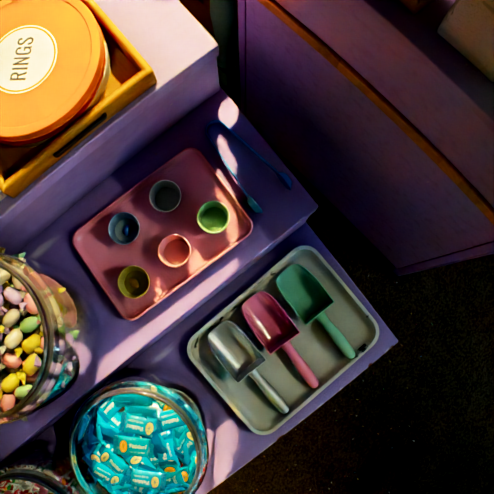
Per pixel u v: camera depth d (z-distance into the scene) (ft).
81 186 3.143
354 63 2.620
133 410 3.380
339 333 3.812
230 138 3.327
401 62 2.275
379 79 2.556
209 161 3.321
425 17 2.070
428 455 5.171
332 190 4.726
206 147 3.325
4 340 2.724
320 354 3.909
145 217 3.297
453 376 5.206
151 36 2.724
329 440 5.184
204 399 3.907
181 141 3.328
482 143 2.264
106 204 3.312
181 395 3.458
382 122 2.932
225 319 3.915
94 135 2.700
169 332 3.930
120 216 3.233
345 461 5.174
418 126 2.626
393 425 5.188
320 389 3.835
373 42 2.319
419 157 2.909
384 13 2.071
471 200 2.728
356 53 2.521
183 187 3.305
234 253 3.295
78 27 2.488
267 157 3.321
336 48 2.633
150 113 2.937
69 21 2.490
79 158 2.772
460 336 5.224
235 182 3.315
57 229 3.306
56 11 2.494
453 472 5.160
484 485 5.150
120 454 3.444
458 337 5.224
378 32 2.218
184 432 3.353
